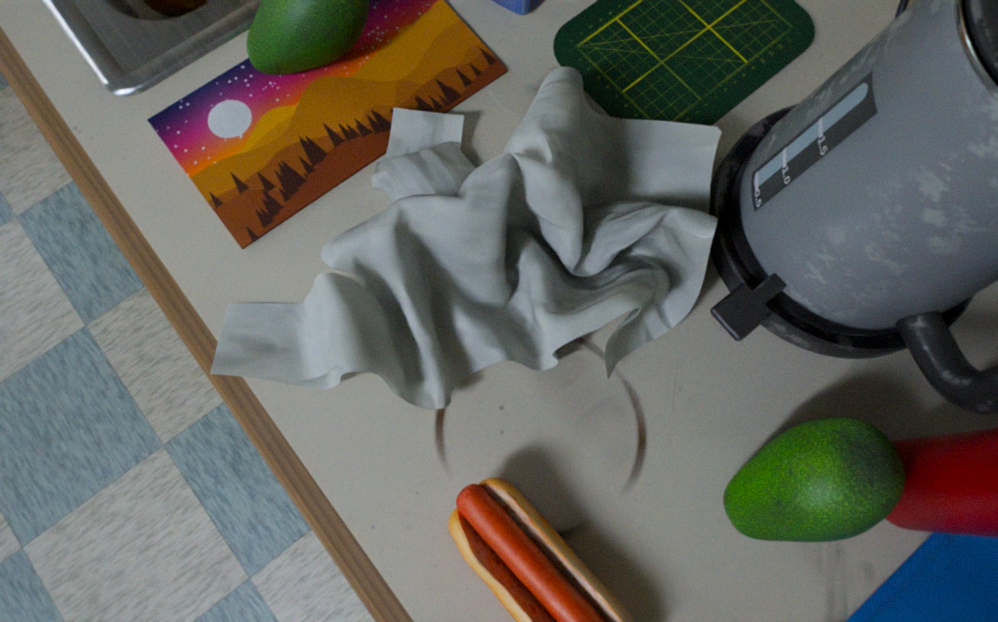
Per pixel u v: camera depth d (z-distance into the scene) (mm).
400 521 402
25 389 1313
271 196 456
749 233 421
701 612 392
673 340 439
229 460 1286
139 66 483
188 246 448
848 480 340
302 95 479
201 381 1328
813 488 347
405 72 487
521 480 411
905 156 298
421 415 420
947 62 268
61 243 1401
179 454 1287
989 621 394
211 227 452
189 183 461
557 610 359
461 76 487
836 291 383
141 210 454
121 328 1353
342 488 407
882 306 378
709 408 427
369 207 459
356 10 437
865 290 370
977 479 320
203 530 1249
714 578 398
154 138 470
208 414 1310
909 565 402
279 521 1257
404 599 390
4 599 1205
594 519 406
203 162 462
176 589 1219
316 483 407
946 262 326
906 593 397
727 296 406
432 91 483
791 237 384
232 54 491
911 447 384
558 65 496
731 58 499
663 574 398
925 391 434
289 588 1225
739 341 440
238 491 1270
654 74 493
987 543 407
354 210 458
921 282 347
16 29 492
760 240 411
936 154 285
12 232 1405
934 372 369
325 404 421
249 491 1271
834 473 343
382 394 423
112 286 1378
